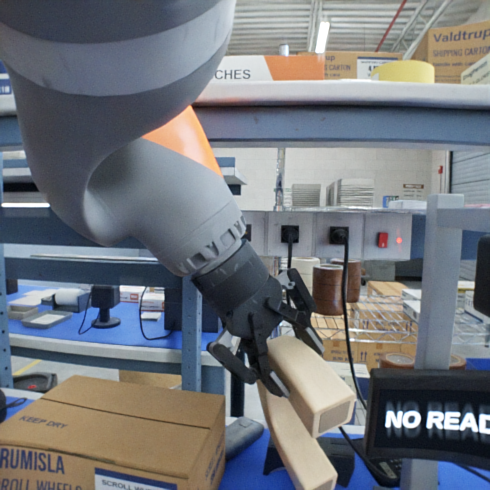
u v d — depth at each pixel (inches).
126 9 4.91
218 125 17.79
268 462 23.33
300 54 41.28
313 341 16.18
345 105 17.02
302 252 26.65
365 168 279.09
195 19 5.78
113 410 21.37
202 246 12.86
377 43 252.39
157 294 62.96
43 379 93.27
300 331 16.47
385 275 261.09
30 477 17.89
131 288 67.29
